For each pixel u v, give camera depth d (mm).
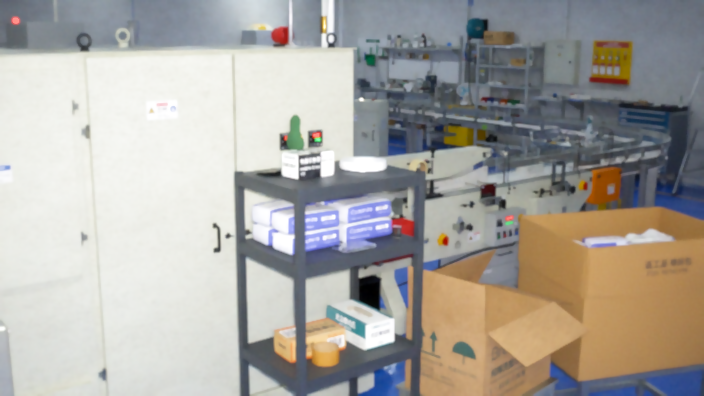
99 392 2882
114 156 2768
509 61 11593
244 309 2612
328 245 2486
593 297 3018
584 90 10623
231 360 3225
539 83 11165
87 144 2723
